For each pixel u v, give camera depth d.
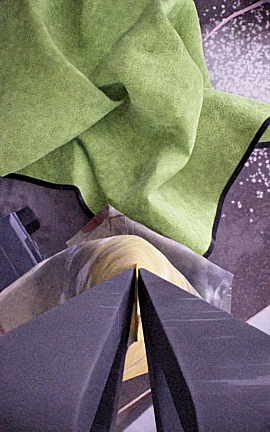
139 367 0.292
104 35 0.423
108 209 0.387
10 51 0.407
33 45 0.394
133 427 0.543
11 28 0.409
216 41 0.438
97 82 0.386
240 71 0.433
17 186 0.406
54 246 0.399
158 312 0.105
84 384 0.075
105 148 0.399
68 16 0.431
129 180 0.395
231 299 0.398
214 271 0.377
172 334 0.093
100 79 0.383
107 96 0.401
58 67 0.385
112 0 0.422
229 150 0.395
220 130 0.396
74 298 0.114
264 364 0.080
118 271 0.161
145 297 0.126
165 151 0.386
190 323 0.099
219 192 0.410
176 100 0.377
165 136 0.393
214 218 0.400
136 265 0.143
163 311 0.106
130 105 0.403
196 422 0.069
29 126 0.385
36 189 0.407
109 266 0.190
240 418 0.068
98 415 0.109
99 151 0.395
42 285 0.337
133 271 0.140
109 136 0.405
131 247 0.191
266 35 0.441
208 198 0.407
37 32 0.392
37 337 0.091
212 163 0.400
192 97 0.383
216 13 0.443
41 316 0.102
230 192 0.414
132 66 0.372
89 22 0.418
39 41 0.390
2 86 0.406
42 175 0.406
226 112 0.394
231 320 0.099
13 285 0.353
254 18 0.444
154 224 0.376
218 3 0.445
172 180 0.408
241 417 0.068
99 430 0.107
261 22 0.443
